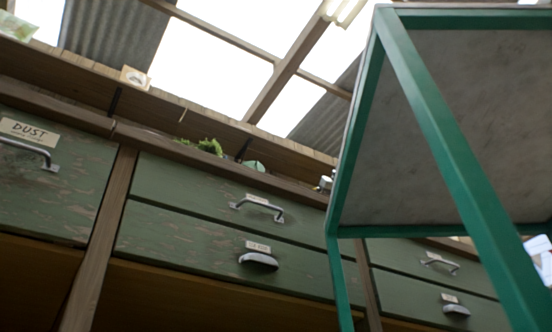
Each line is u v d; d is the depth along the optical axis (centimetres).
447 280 113.3
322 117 344.7
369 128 71.6
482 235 29.9
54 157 73.8
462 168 33.7
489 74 63.7
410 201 88.5
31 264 67.9
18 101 75.9
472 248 127.8
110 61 298.6
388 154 76.9
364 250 104.8
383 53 57.6
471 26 54.8
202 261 76.1
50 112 78.1
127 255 70.0
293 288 83.2
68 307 60.3
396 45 47.7
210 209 85.1
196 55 293.6
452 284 113.3
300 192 101.0
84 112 81.5
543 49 60.6
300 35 255.4
